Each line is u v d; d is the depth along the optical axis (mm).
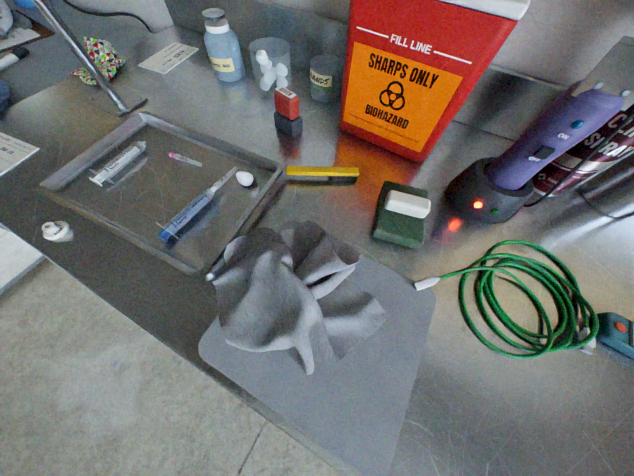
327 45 465
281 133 423
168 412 927
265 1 461
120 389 958
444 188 374
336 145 413
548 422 232
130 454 864
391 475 210
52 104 440
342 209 347
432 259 313
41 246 303
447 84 282
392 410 229
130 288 281
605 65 195
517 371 253
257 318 256
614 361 261
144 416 919
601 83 201
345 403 230
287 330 223
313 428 220
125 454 864
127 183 353
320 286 258
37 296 1121
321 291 261
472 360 256
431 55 269
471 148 422
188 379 982
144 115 408
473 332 271
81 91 462
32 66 528
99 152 374
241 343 246
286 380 238
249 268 273
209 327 259
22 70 519
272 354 249
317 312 246
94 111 434
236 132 420
